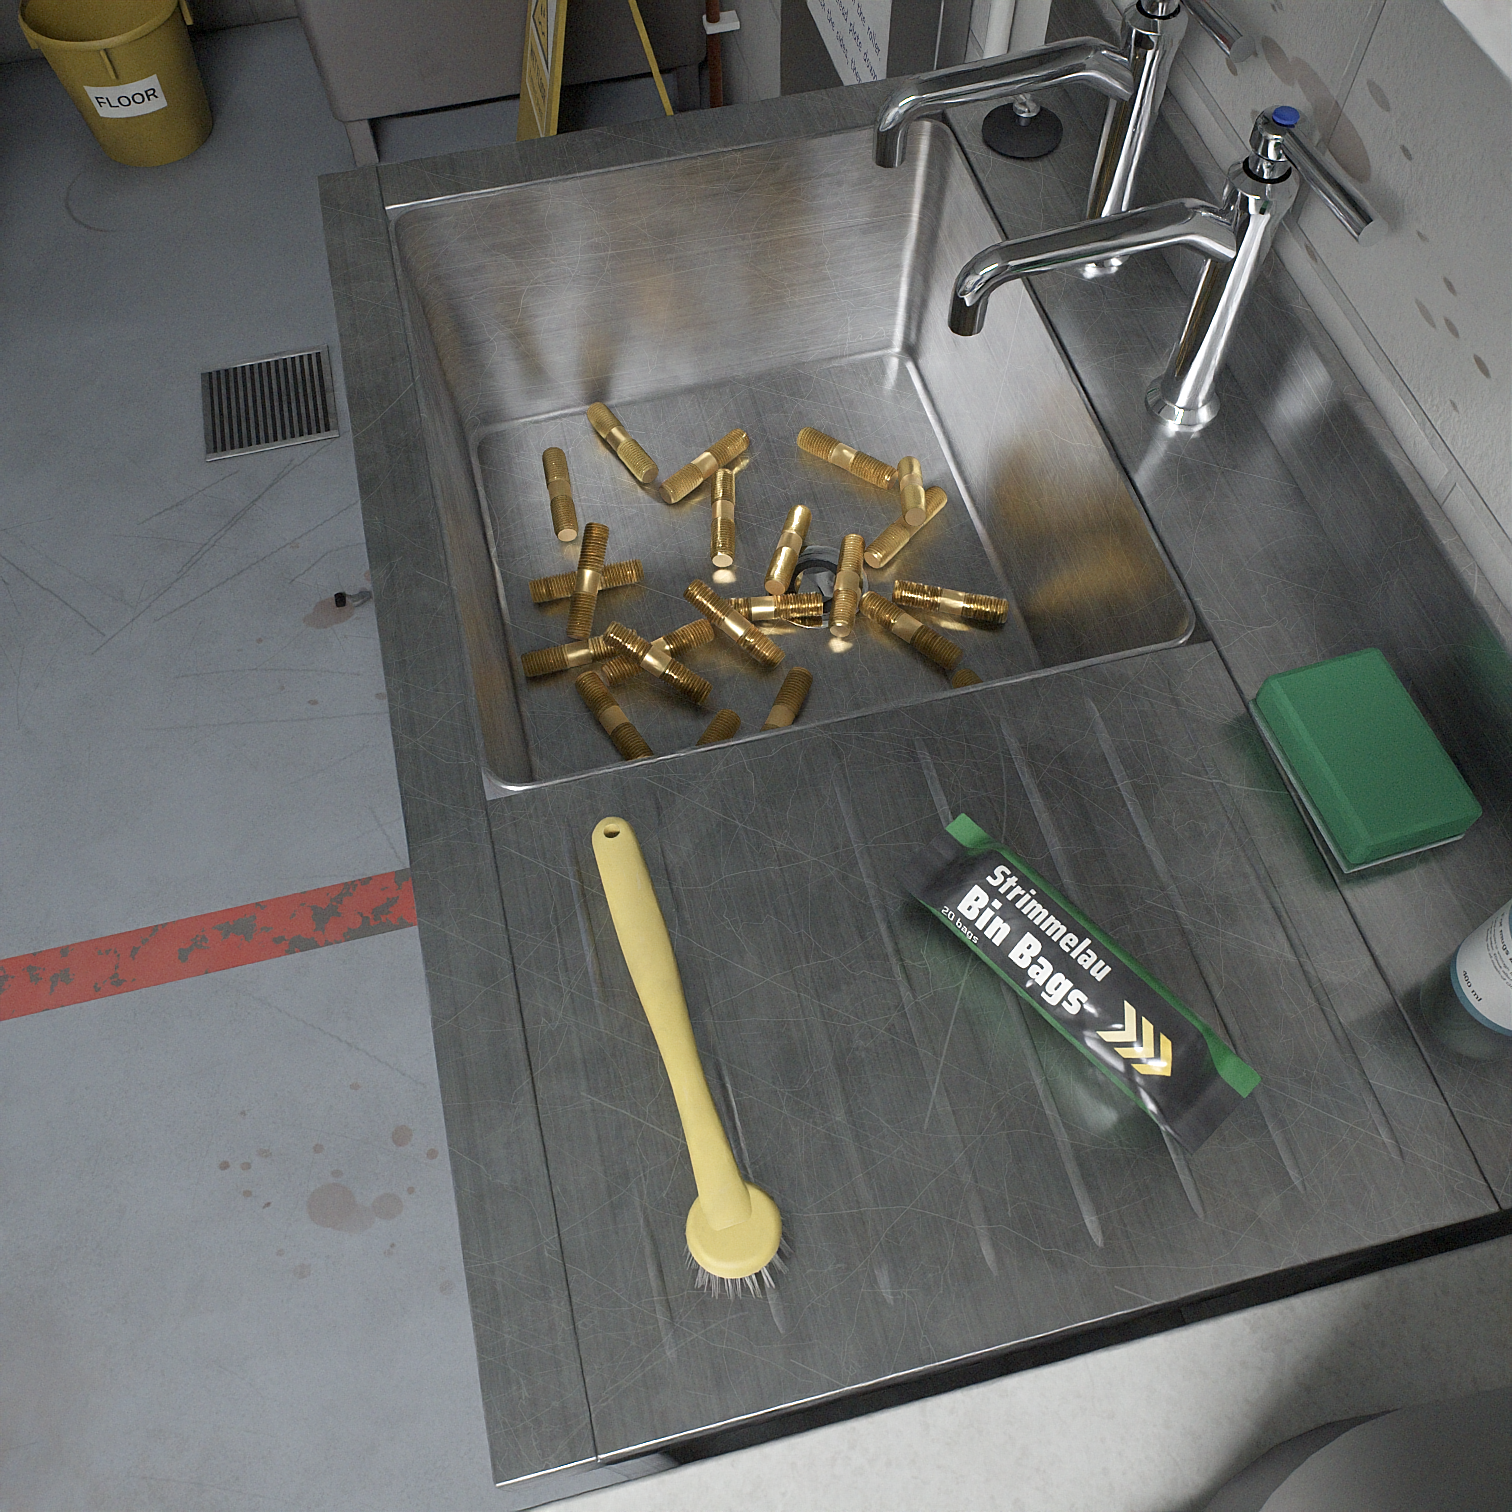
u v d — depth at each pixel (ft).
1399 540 2.476
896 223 3.620
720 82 7.406
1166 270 3.095
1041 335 3.045
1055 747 2.478
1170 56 2.676
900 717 2.515
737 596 3.551
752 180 3.407
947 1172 2.105
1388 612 2.557
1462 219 2.213
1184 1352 1.972
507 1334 1.999
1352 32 2.378
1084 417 2.912
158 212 7.700
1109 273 3.093
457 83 7.503
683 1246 2.056
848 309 3.822
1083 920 2.132
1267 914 2.309
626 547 3.637
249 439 6.824
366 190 3.276
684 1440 1.982
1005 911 2.135
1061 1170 2.103
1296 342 2.661
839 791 2.435
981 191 3.242
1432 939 2.282
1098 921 2.308
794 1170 2.110
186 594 6.357
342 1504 4.487
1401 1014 2.220
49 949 5.479
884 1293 2.018
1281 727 2.414
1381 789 2.306
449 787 2.456
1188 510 2.747
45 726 6.008
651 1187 2.100
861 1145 2.127
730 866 2.370
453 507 2.994
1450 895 2.321
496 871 2.376
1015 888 2.147
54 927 5.529
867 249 3.667
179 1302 4.807
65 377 7.068
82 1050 5.270
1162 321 3.014
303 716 6.013
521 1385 1.964
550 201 3.319
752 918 2.320
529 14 7.093
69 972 5.429
